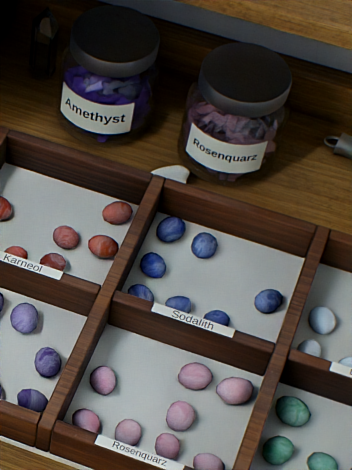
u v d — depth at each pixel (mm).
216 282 1110
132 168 1136
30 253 1120
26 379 1040
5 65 1270
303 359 1020
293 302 1054
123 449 962
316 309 1078
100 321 1034
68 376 1000
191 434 1016
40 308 1084
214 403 1034
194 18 1242
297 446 1014
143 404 1031
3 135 1153
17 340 1063
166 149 1211
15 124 1222
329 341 1077
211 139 1143
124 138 1217
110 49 1139
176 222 1125
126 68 1133
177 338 1055
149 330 1061
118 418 1022
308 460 997
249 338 1030
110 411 1025
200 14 1236
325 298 1105
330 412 1035
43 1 1262
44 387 1036
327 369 1015
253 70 1131
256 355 1033
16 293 1092
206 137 1145
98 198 1162
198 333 1039
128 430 998
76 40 1144
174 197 1132
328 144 1207
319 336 1080
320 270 1123
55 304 1082
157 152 1208
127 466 968
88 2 1262
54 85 1256
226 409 1032
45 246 1125
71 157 1143
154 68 1273
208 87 1118
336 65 1222
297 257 1131
